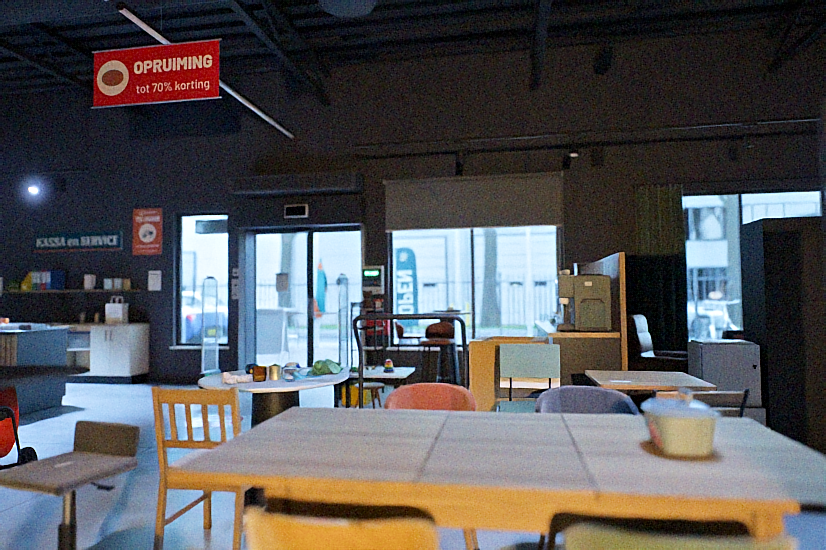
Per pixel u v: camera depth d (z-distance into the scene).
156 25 6.620
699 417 1.570
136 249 8.416
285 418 2.152
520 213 7.406
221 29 6.735
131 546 2.708
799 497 1.258
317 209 7.724
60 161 8.718
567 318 5.293
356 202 7.627
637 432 1.871
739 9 6.515
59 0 4.404
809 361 3.880
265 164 8.102
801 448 1.656
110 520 3.032
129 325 7.892
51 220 8.706
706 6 6.322
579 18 6.563
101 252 8.527
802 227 3.921
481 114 7.569
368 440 1.804
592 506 1.352
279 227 7.941
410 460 1.577
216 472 1.487
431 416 2.159
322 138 7.962
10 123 8.910
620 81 7.262
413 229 7.647
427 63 7.731
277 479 1.447
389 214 7.724
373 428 1.970
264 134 8.123
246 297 8.100
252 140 8.154
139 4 4.399
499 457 1.600
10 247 8.820
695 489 1.317
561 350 4.824
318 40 7.114
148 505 3.248
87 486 3.593
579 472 1.456
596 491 1.328
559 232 7.383
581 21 6.636
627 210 7.185
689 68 7.117
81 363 8.494
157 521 2.492
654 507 1.327
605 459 1.566
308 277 8.237
